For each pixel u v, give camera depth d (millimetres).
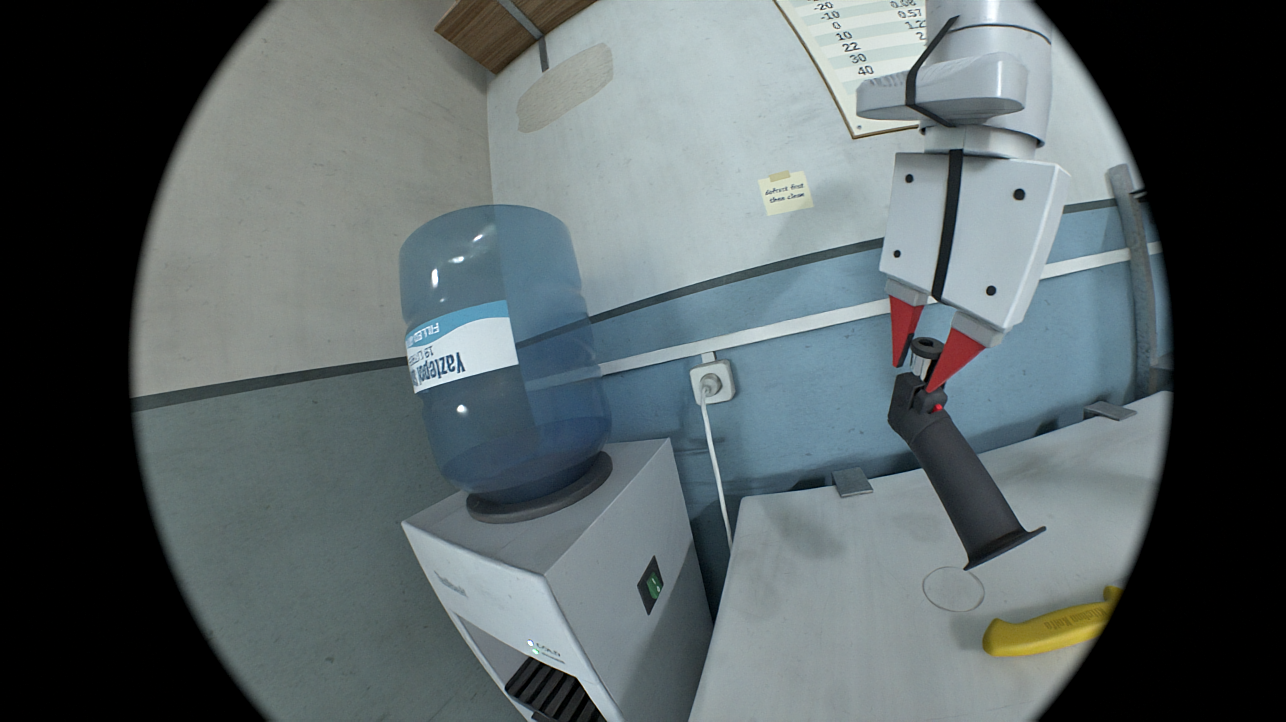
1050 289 270
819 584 230
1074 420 261
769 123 439
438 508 347
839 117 387
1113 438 141
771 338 490
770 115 434
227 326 178
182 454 109
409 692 252
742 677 159
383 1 310
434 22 467
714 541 597
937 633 124
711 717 132
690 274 543
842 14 320
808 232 451
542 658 218
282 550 193
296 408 261
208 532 115
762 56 411
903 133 346
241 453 179
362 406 361
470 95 629
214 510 130
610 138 561
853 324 444
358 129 346
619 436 649
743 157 470
